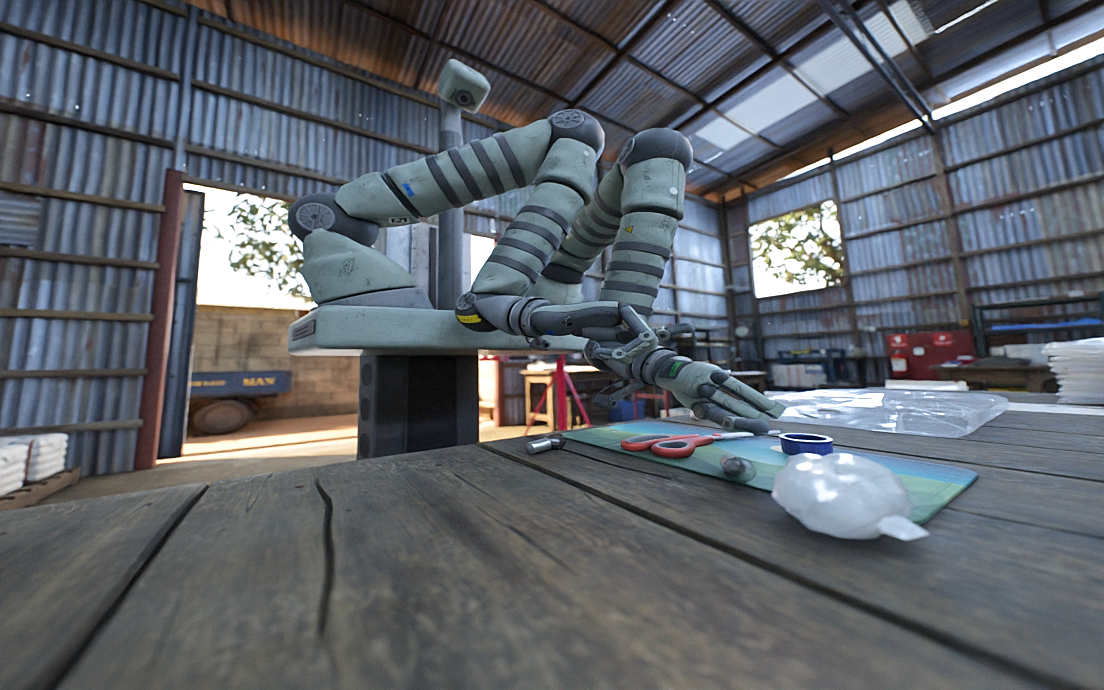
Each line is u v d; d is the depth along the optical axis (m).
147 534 0.218
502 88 4.594
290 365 5.615
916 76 4.695
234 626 0.138
